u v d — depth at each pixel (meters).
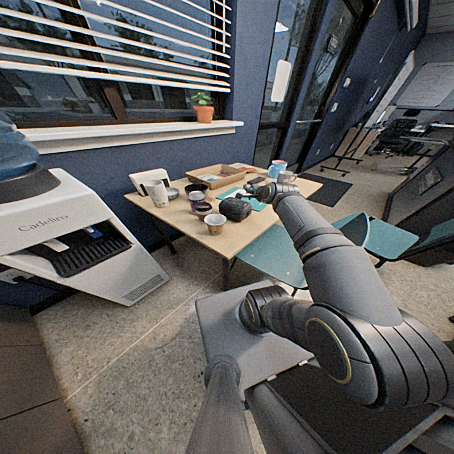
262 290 0.381
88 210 0.474
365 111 3.816
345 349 0.123
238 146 1.302
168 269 1.195
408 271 1.270
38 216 0.400
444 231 0.789
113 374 0.731
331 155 4.062
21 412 0.491
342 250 0.165
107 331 0.864
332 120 2.539
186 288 1.080
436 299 1.089
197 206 0.557
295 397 0.260
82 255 0.624
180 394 0.690
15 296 0.789
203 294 1.051
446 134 4.137
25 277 0.760
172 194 0.801
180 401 0.674
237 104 1.044
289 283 0.696
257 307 0.342
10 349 0.614
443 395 0.109
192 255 1.313
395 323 0.130
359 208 2.047
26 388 0.547
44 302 0.914
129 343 0.826
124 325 0.890
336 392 0.232
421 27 2.939
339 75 1.893
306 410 0.217
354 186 2.623
